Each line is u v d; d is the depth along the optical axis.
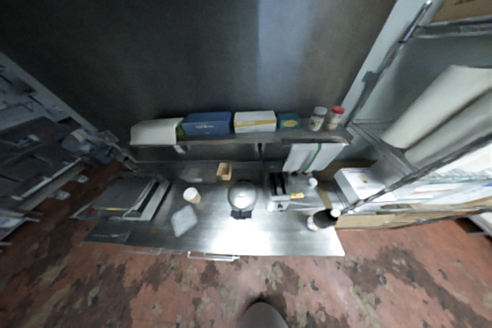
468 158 0.292
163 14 0.373
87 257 1.295
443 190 0.521
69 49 0.442
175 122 0.590
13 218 1.445
